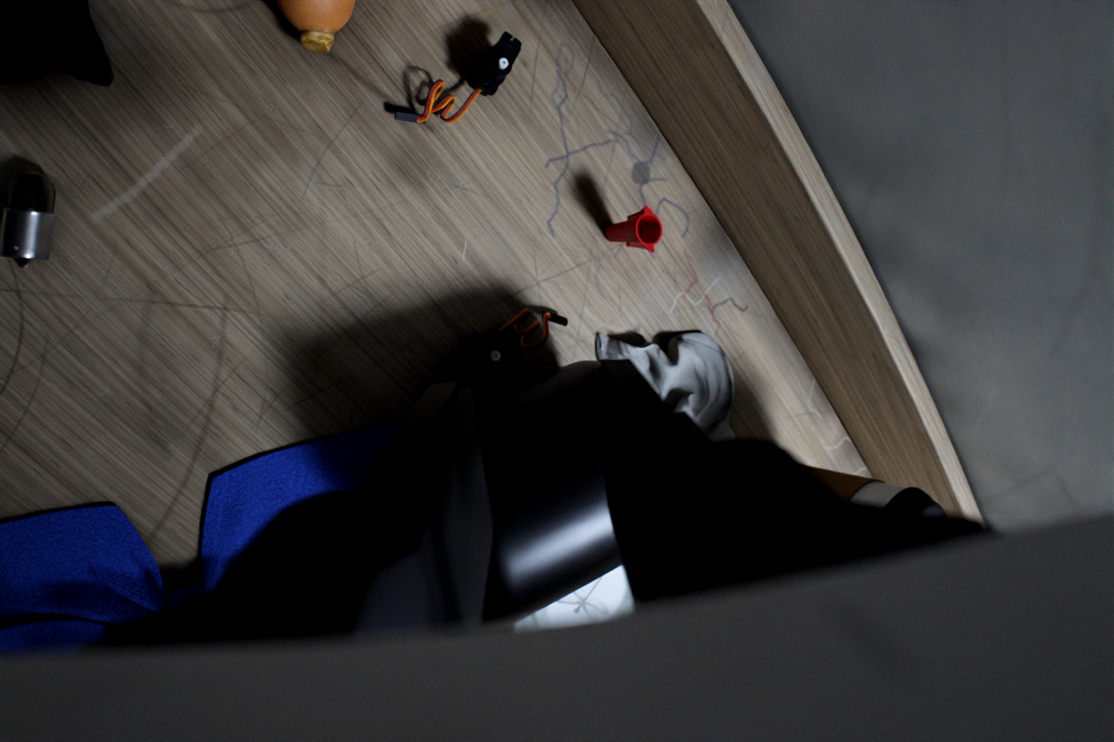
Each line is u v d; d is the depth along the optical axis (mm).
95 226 180
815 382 361
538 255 263
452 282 244
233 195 202
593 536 181
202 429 198
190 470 196
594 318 278
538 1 260
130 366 186
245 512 202
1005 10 154
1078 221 182
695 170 298
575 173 271
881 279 280
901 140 216
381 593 53
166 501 192
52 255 173
